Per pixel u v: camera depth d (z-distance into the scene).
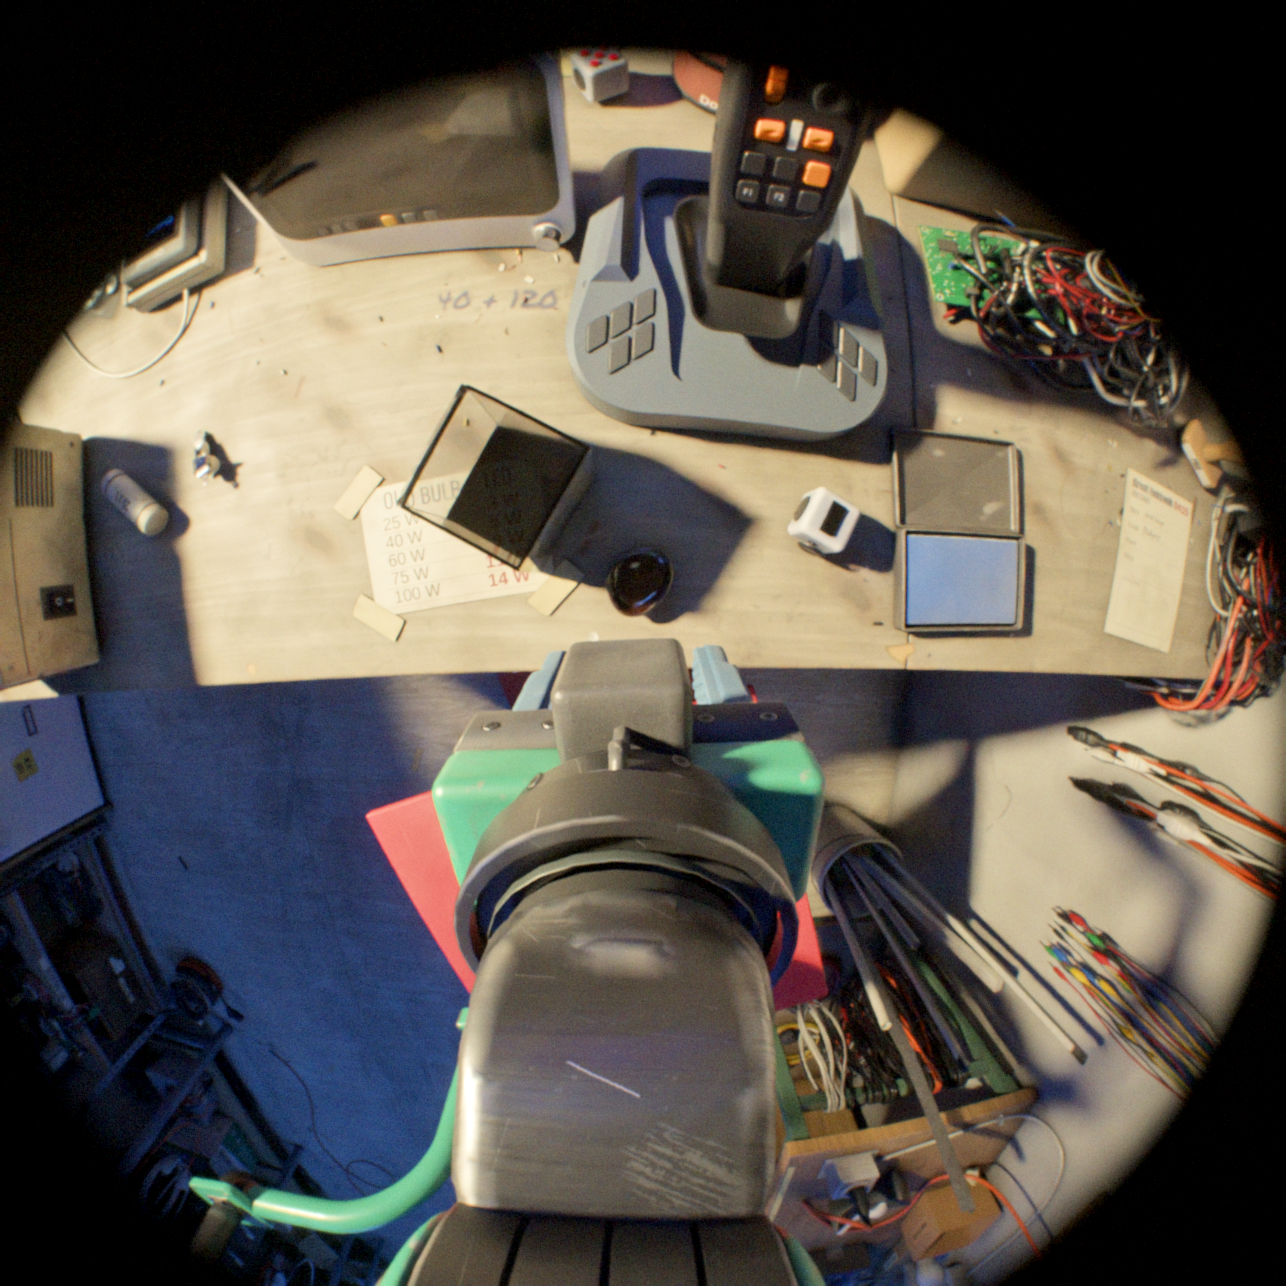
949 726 1.125
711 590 0.345
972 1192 0.725
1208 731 0.455
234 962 1.627
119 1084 1.523
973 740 1.029
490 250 0.276
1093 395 0.290
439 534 0.333
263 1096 1.884
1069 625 0.346
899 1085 0.798
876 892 1.015
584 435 0.316
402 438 0.314
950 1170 0.564
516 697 1.324
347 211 0.217
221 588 0.340
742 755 0.101
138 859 1.509
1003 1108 0.679
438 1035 1.691
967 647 0.353
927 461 0.313
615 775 0.078
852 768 1.394
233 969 1.639
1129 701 0.599
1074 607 0.342
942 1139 0.617
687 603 0.347
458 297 0.285
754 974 0.056
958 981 1.019
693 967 0.057
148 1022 1.785
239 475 0.316
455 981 1.610
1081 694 0.704
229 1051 1.795
